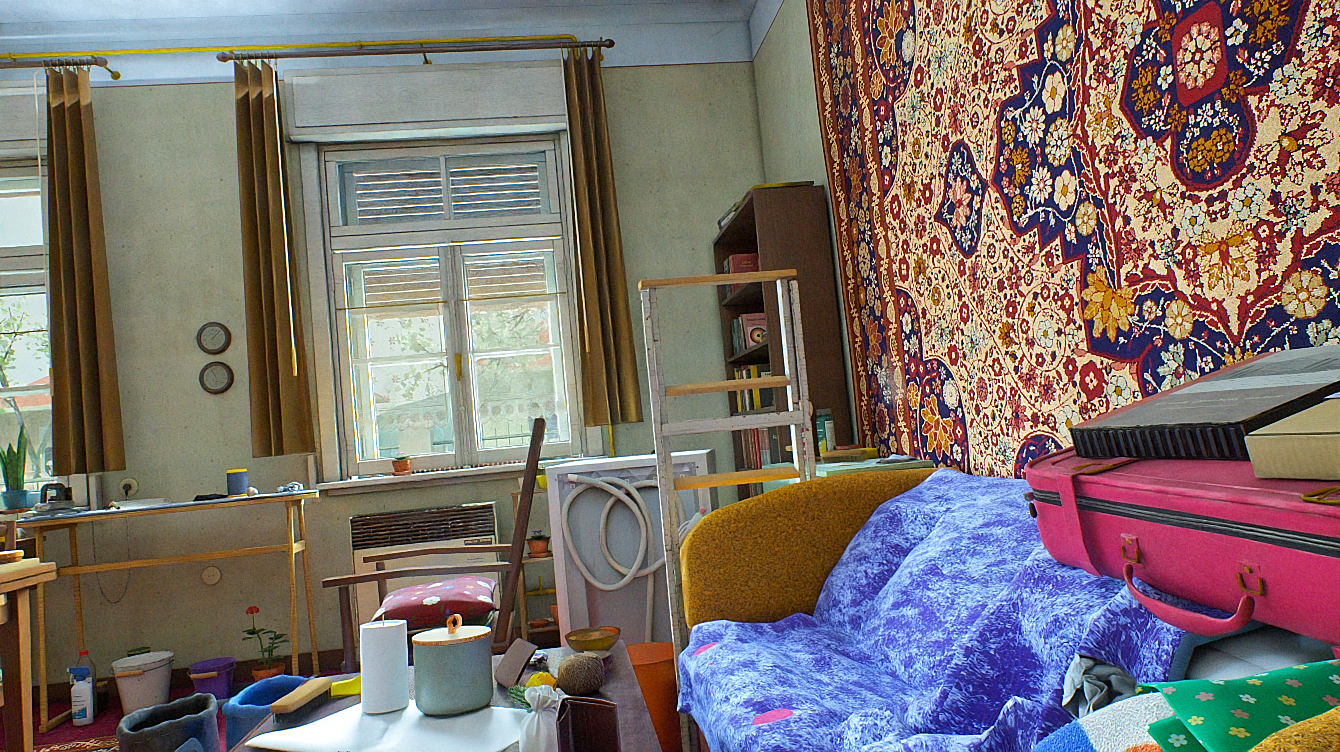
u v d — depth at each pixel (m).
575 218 4.095
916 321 2.792
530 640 4.208
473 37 4.349
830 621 2.095
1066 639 1.076
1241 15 1.426
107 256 4.098
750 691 1.618
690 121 4.497
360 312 4.237
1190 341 1.611
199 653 4.026
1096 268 1.865
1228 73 1.461
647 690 2.510
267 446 3.919
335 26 4.295
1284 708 0.653
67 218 3.879
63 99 3.930
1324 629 0.752
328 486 4.055
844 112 3.274
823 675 1.686
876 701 1.507
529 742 1.284
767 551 2.295
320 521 4.133
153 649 4.003
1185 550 0.895
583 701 1.225
